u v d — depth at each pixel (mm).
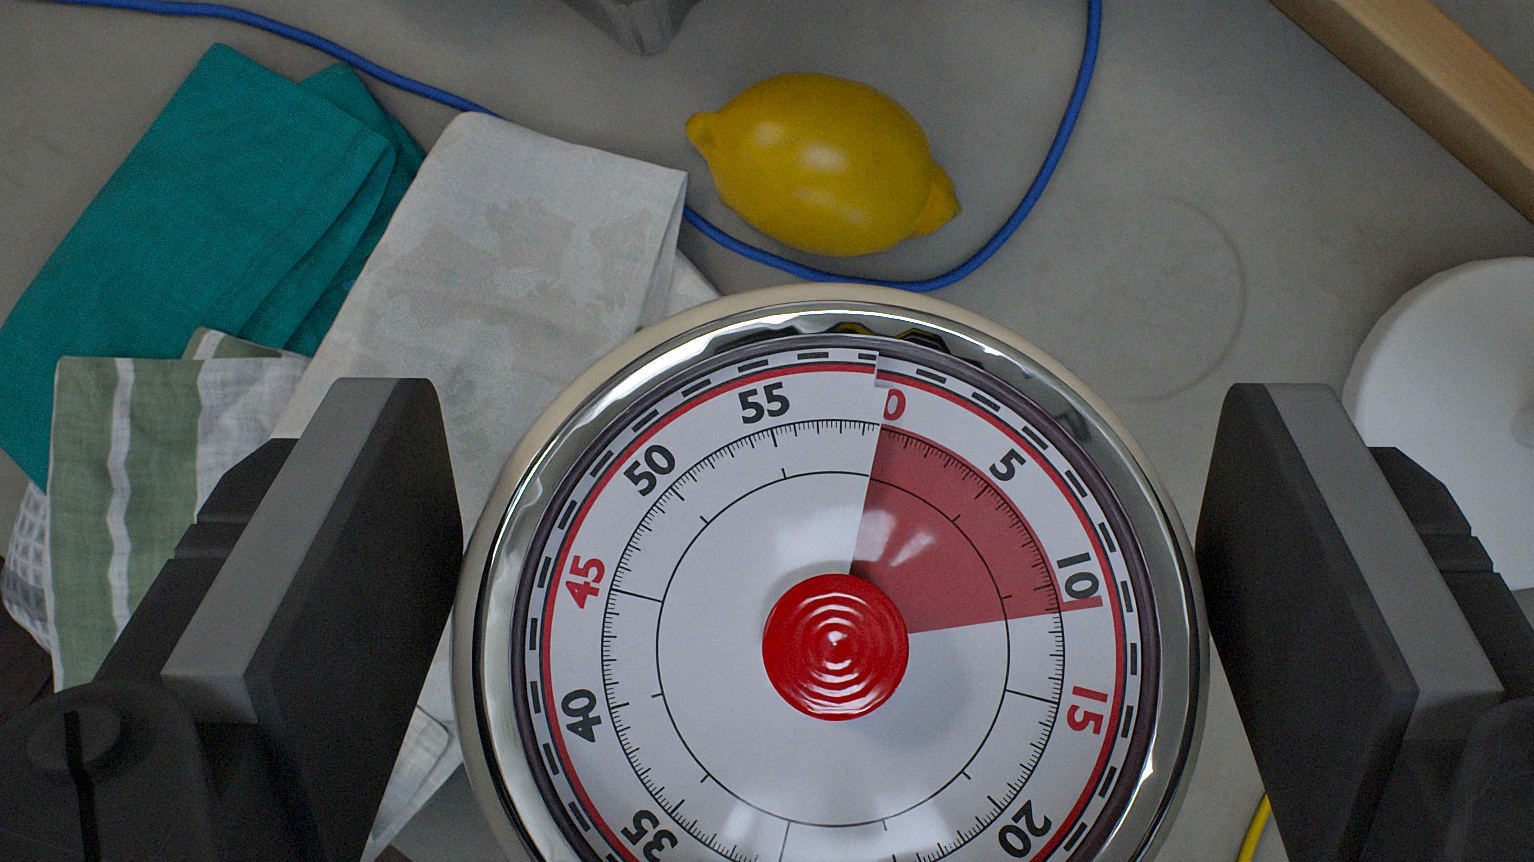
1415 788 77
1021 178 394
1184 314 398
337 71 379
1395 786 79
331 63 388
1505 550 392
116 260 356
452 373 356
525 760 96
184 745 73
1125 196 395
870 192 349
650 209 384
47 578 333
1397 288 398
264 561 88
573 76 389
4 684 1171
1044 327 397
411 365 350
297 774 83
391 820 374
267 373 350
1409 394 387
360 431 100
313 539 90
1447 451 388
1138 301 397
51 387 346
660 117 391
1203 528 115
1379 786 81
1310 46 392
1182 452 401
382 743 99
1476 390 386
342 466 97
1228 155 394
